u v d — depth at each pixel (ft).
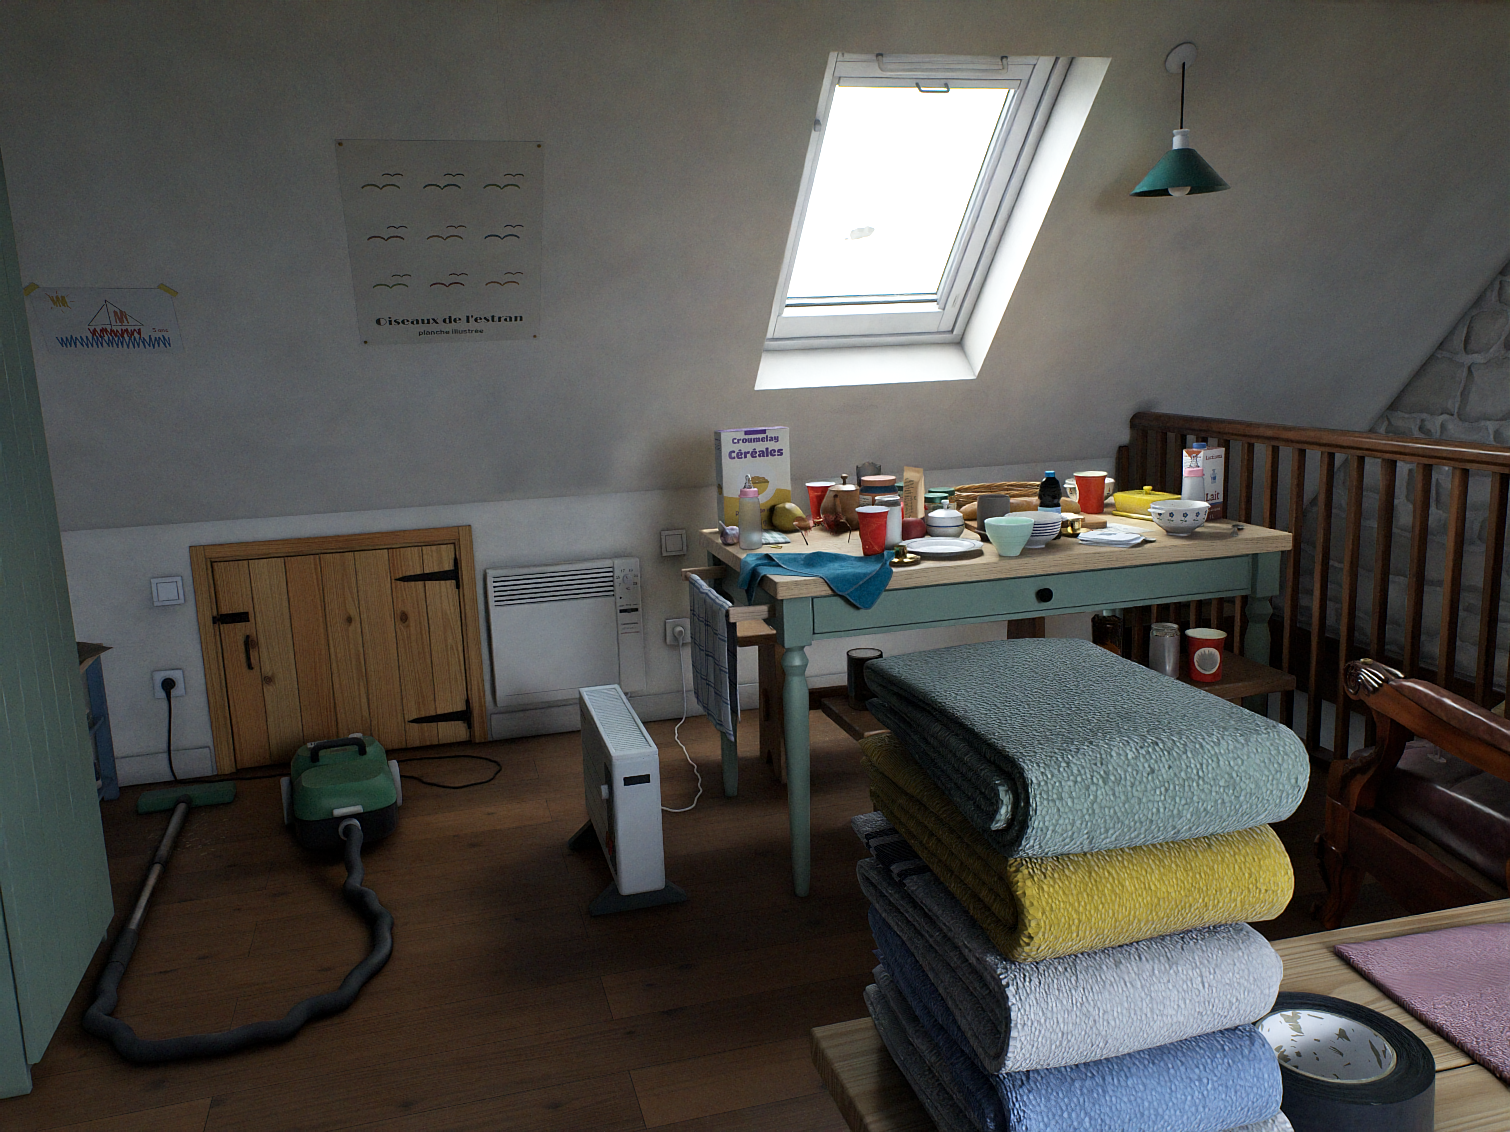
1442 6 10.364
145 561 11.921
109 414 10.664
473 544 12.735
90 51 8.176
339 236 9.726
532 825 10.840
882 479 10.169
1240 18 9.991
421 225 9.806
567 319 10.940
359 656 12.620
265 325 10.264
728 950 8.554
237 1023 7.897
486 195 9.715
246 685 12.371
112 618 11.931
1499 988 3.071
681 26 8.942
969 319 12.882
